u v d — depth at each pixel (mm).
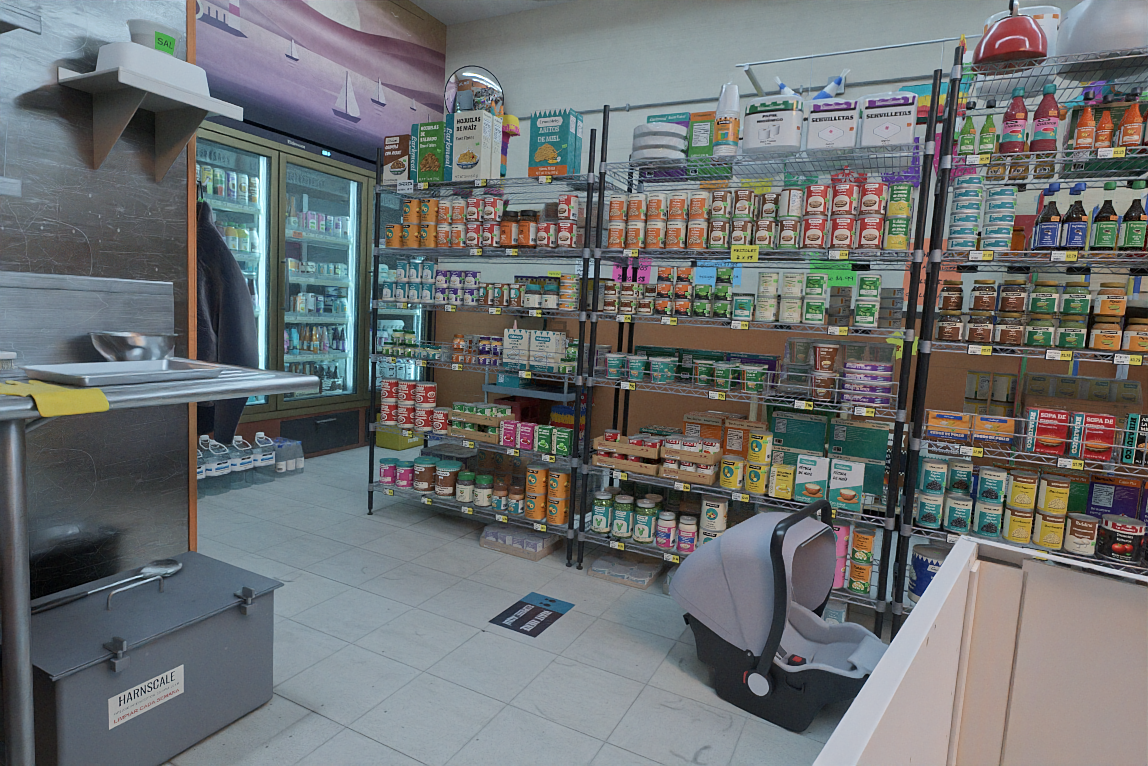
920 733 524
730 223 2568
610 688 1897
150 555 1945
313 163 4221
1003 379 2315
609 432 2754
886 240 2165
